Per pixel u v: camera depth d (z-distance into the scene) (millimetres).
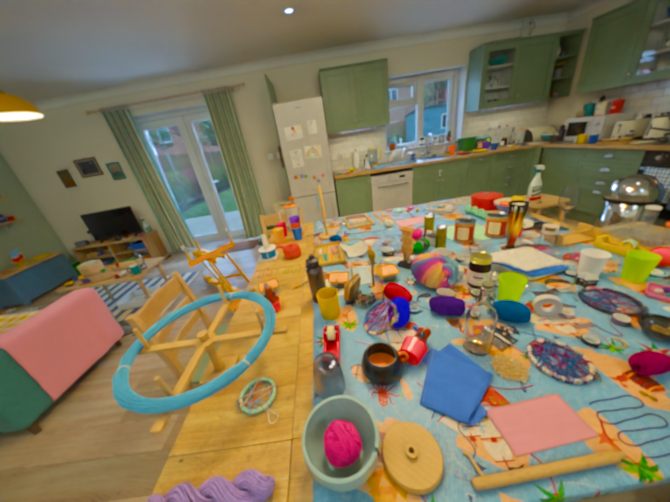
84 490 1123
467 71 3267
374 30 2692
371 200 3402
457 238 1261
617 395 513
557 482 408
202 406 644
